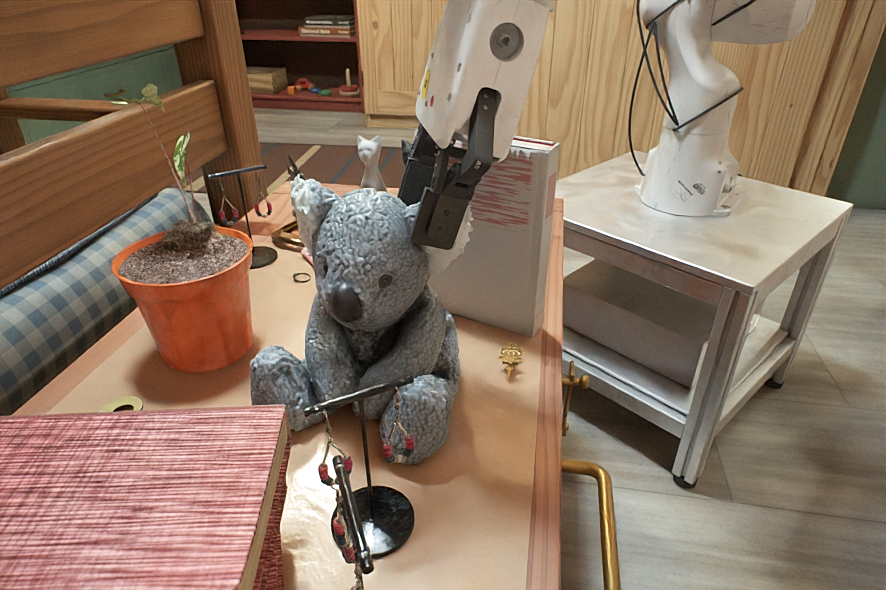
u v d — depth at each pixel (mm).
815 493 1052
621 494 1051
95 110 1027
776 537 975
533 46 351
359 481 440
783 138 1927
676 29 933
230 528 292
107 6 666
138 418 360
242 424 355
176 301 494
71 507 303
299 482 440
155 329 525
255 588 295
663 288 1180
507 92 358
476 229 568
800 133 1909
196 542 285
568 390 578
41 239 606
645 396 1069
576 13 1866
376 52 2925
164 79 3187
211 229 546
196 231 539
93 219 673
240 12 3523
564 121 2044
